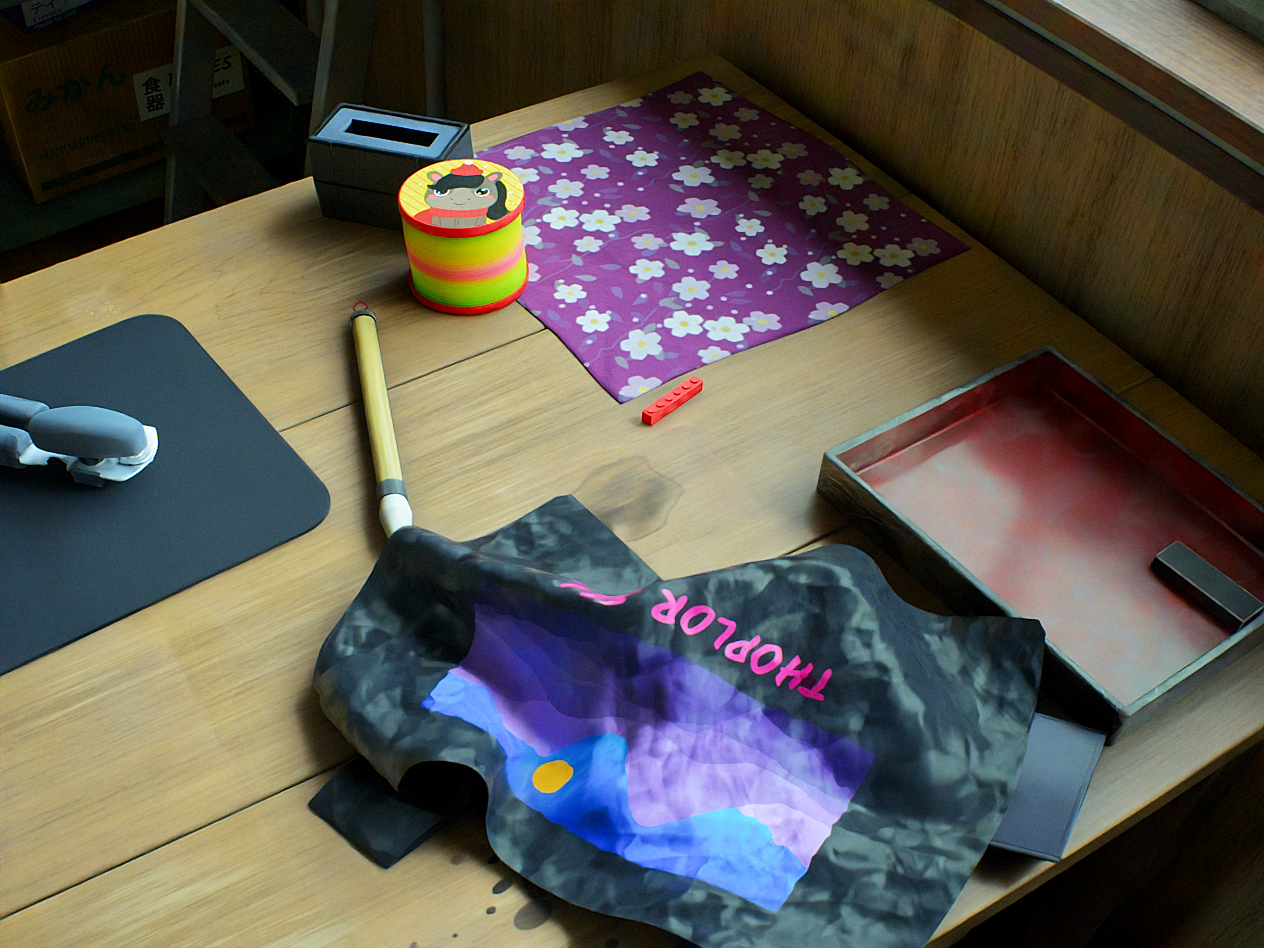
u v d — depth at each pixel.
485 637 0.835
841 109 1.212
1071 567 0.904
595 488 0.943
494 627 0.827
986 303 1.073
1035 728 0.812
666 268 1.085
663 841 0.757
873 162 1.211
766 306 1.061
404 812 0.777
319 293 1.058
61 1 1.936
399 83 1.942
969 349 1.039
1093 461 0.964
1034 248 1.101
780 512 0.934
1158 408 1.007
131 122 2.076
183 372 0.996
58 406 0.972
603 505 0.934
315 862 0.765
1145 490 0.948
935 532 0.919
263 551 0.898
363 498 0.932
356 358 1.015
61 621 0.856
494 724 0.794
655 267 1.086
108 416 0.890
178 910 0.742
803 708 0.799
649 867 0.748
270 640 0.858
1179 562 0.894
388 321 1.040
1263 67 0.899
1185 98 0.887
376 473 0.929
